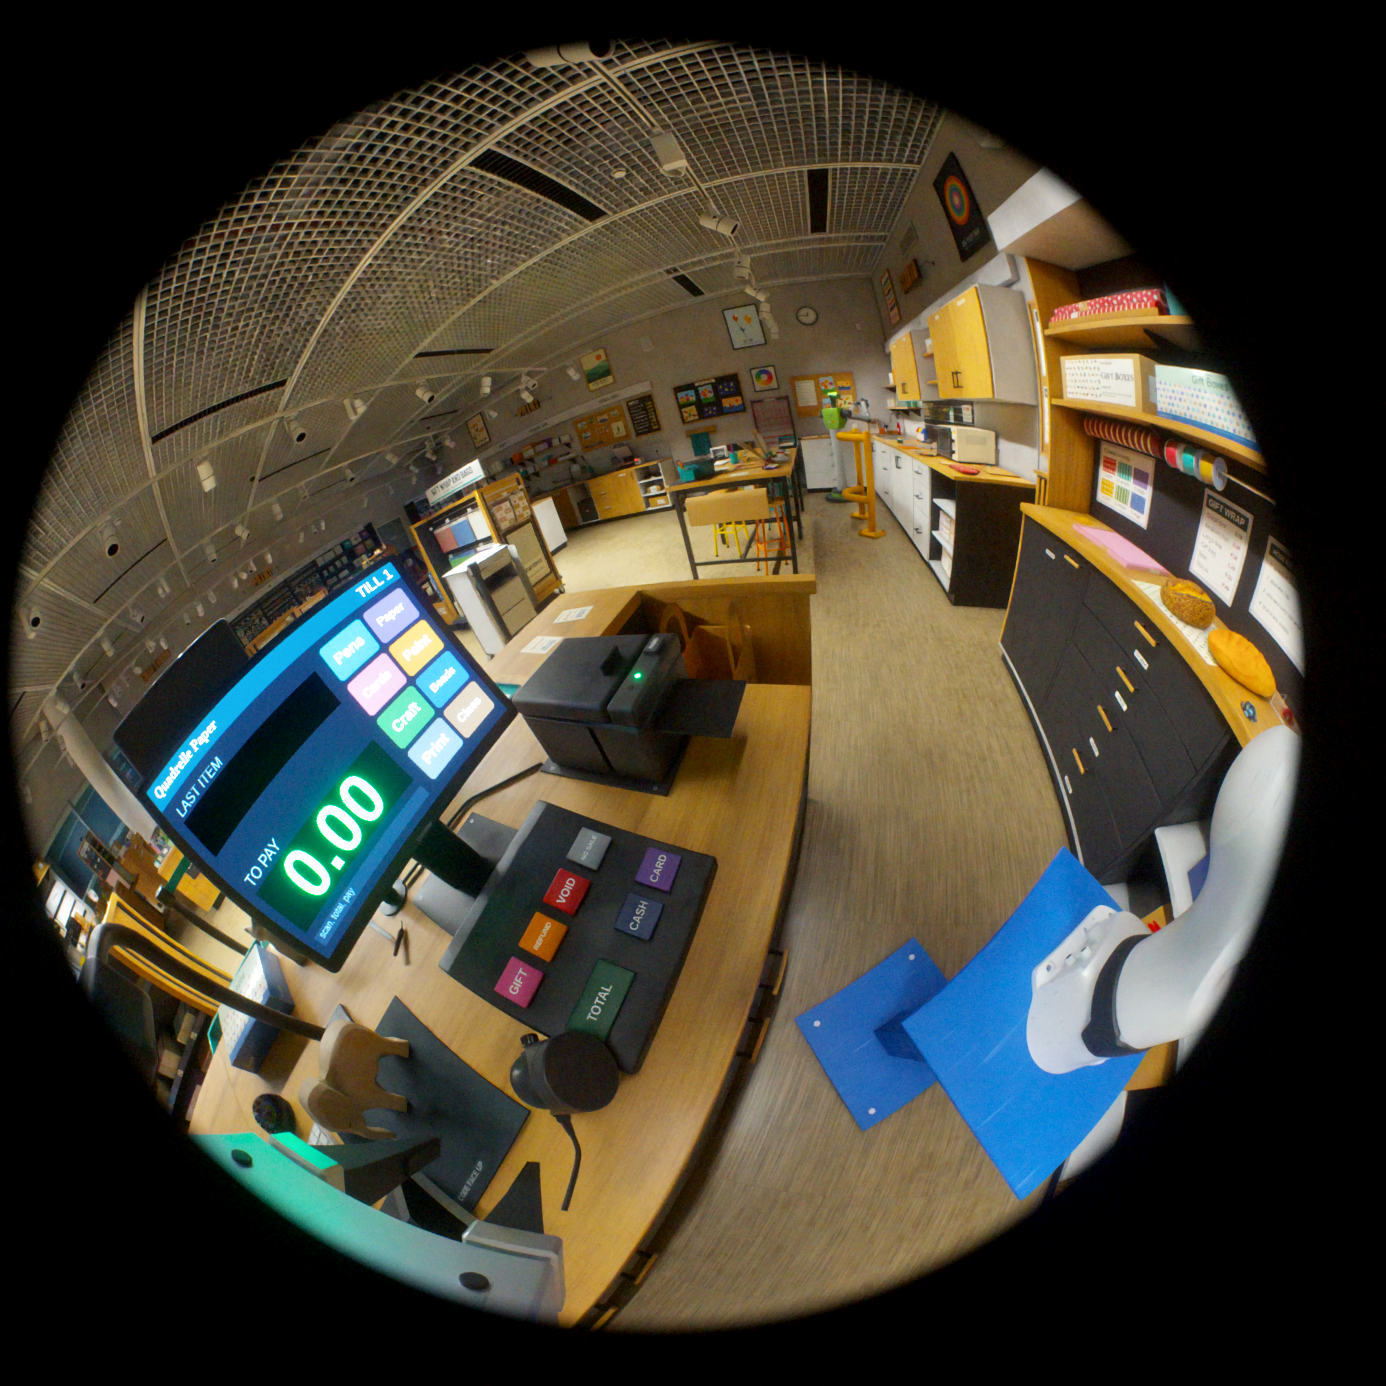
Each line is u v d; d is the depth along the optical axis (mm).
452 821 489
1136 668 450
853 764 1393
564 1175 118
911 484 2429
